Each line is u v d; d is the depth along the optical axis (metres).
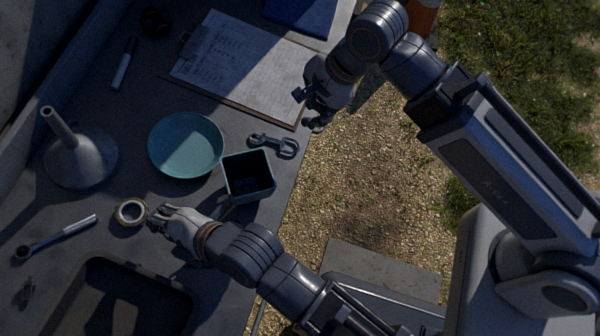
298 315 0.510
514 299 0.676
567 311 0.606
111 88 0.875
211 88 0.916
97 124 0.847
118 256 0.761
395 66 0.538
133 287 0.742
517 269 0.673
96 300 0.724
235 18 0.998
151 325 0.724
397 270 1.724
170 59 0.928
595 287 0.567
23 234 0.747
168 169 0.828
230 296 0.768
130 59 0.914
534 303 0.647
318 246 1.709
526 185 0.544
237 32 0.984
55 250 0.746
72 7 0.827
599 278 0.552
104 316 0.717
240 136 0.891
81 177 0.770
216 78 0.928
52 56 0.819
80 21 0.877
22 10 0.703
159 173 0.831
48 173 0.774
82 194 0.790
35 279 0.724
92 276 0.736
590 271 0.555
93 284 0.733
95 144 0.779
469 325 0.687
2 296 0.706
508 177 0.544
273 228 0.829
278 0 1.040
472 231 0.768
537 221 0.571
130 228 0.781
